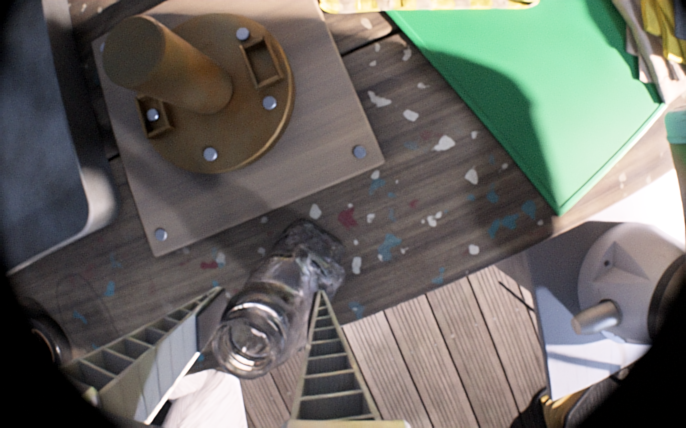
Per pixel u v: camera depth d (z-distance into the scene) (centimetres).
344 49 26.2
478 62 25.2
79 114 24.5
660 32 22.9
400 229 24.7
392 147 25.3
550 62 24.8
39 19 28.1
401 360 99.3
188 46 17.3
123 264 25.9
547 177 24.1
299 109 24.1
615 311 24.5
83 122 24.6
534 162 24.3
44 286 26.2
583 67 24.6
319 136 23.9
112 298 25.7
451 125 25.1
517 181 24.5
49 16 24.1
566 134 24.3
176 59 15.7
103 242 26.1
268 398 100.7
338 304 24.6
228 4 25.2
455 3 25.2
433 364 98.5
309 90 24.2
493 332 98.2
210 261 25.4
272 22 24.8
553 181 24.1
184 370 11.1
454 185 24.8
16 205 26.6
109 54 14.7
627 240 26.9
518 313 98.1
